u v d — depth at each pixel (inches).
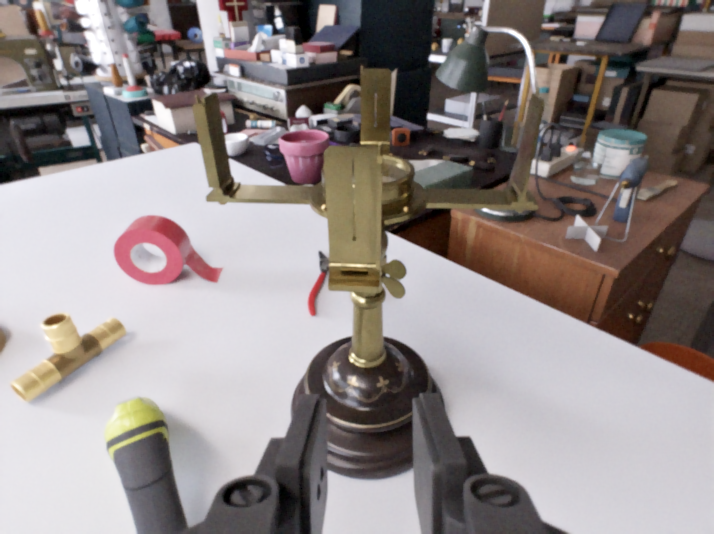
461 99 162.32
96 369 22.29
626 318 45.08
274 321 25.27
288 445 3.87
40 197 40.69
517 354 22.79
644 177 49.38
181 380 21.58
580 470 17.38
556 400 20.27
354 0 80.07
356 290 10.03
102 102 88.17
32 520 16.07
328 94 77.58
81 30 82.98
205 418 19.66
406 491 16.72
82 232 34.80
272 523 3.04
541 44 130.01
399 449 16.95
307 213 37.24
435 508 3.65
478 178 52.03
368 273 10.22
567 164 51.93
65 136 154.22
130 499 13.97
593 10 141.88
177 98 69.69
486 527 2.93
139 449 14.25
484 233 41.66
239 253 31.78
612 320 40.54
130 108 79.02
